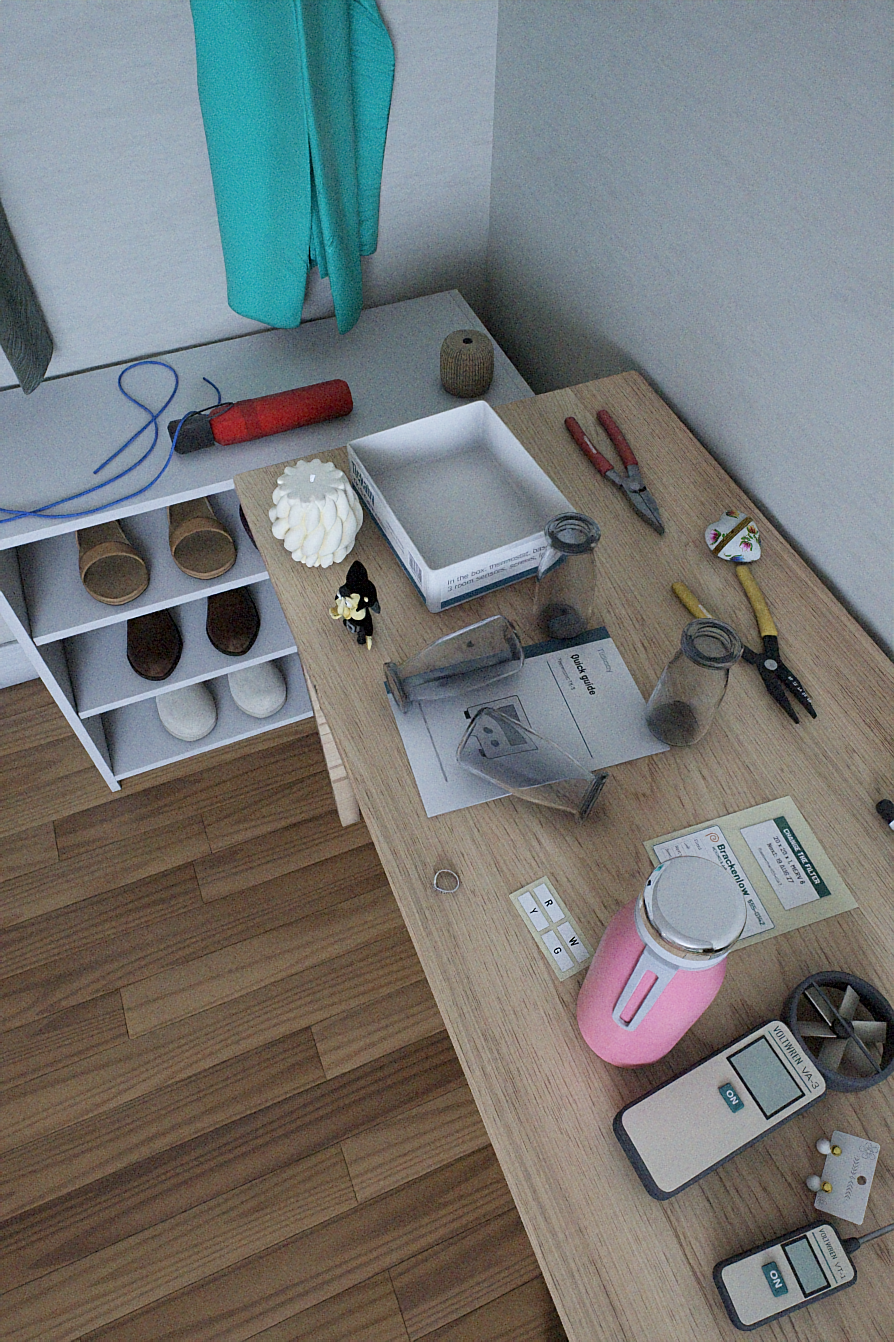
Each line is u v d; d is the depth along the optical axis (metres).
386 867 0.702
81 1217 1.210
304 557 0.884
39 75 1.024
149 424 1.225
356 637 0.835
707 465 0.978
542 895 0.686
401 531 0.837
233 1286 1.166
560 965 0.655
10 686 1.722
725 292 0.908
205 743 1.595
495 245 1.385
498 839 0.715
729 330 0.921
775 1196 0.571
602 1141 0.588
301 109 0.994
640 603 0.861
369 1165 1.248
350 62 1.133
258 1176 1.239
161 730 1.611
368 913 1.460
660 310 1.025
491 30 1.174
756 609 0.846
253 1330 1.139
